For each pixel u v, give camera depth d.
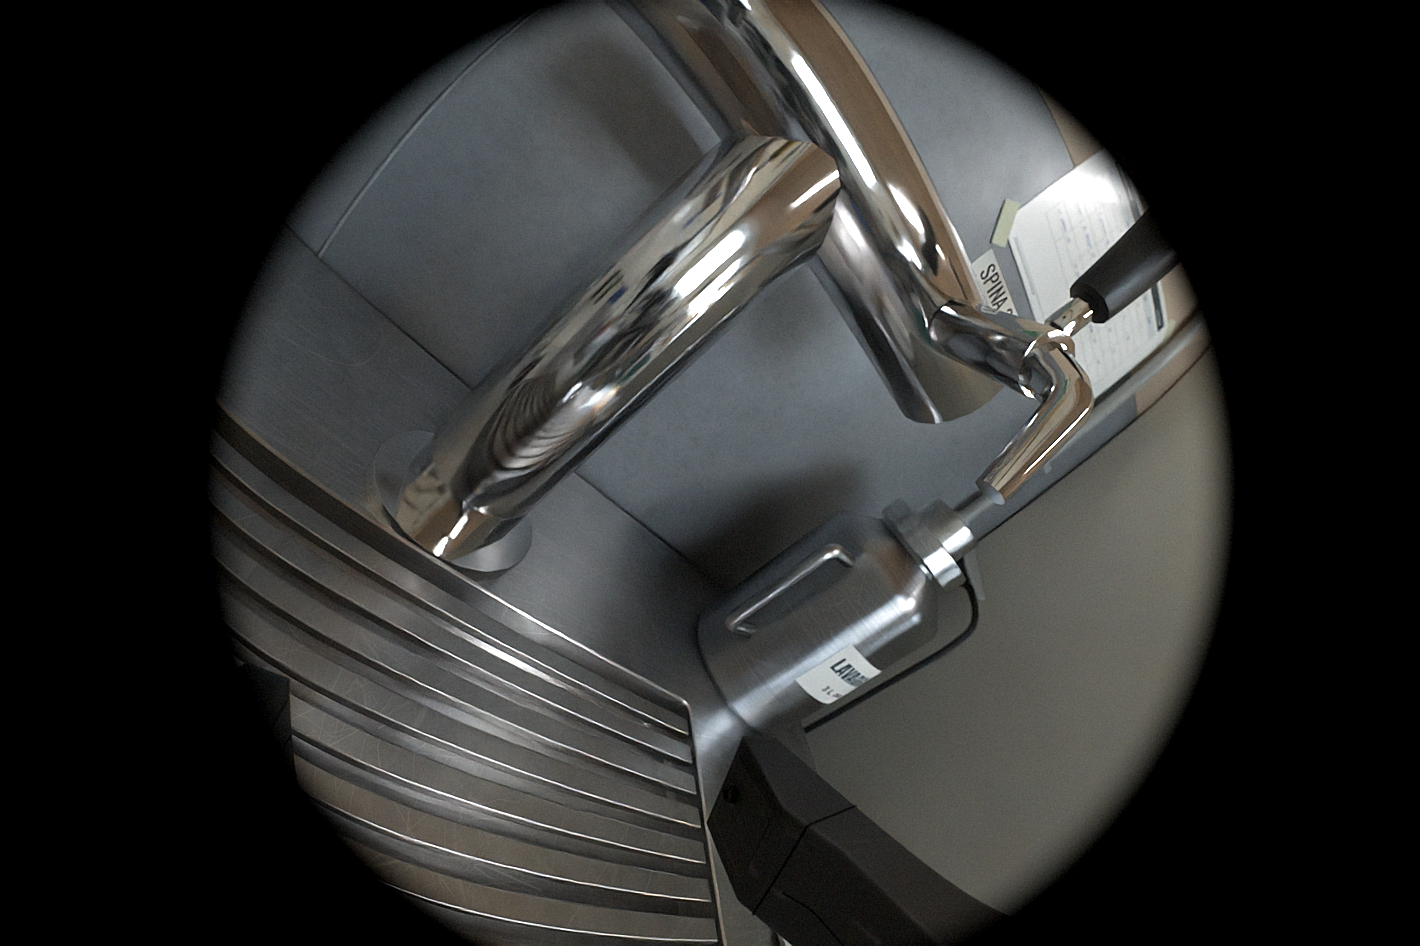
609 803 0.210
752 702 0.400
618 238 0.220
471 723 0.201
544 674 0.259
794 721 0.422
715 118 0.195
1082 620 0.494
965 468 0.580
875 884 0.064
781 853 0.076
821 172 0.191
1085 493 0.581
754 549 0.591
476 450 0.236
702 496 0.532
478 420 0.234
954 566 0.379
